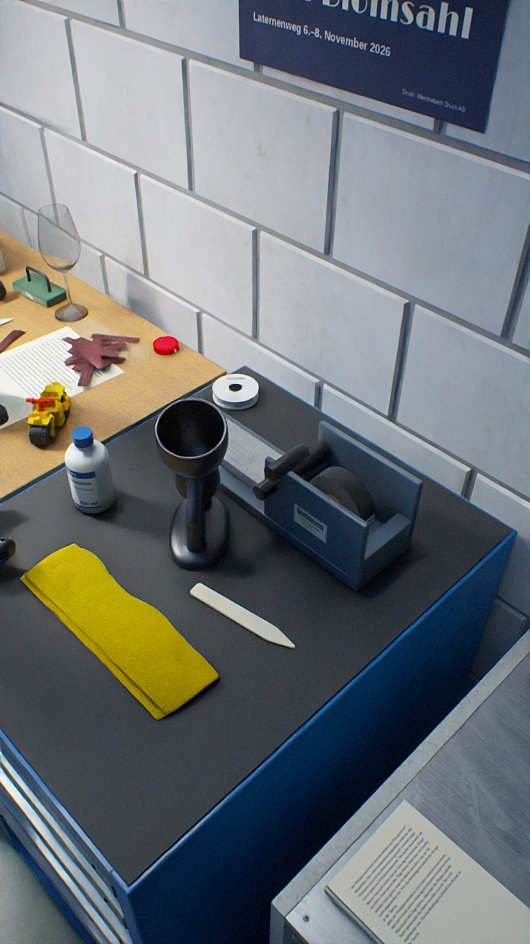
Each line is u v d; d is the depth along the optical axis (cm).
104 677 98.8
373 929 76.8
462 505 120.2
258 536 115.7
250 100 119.2
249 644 102.3
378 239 114.4
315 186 118.2
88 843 84.6
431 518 118.3
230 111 123.3
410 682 117.0
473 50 90.4
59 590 107.5
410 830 83.6
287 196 123.4
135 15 128.2
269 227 129.8
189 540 109.7
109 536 115.7
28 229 192.5
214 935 111.3
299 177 119.6
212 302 151.7
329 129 111.0
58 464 134.7
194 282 152.8
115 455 128.4
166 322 167.5
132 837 84.7
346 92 105.9
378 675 103.8
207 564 110.7
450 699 142.6
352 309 125.2
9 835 166.4
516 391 109.8
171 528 115.2
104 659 100.3
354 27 100.1
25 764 90.9
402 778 89.7
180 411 103.9
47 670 99.5
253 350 149.7
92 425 142.0
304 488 104.9
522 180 93.9
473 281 106.0
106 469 114.8
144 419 144.1
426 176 103.3
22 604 106.9
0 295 171.2
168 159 140.2
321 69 106.9
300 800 107.6
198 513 105.7
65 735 93.2
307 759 100.4
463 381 115.9
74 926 158.6
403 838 83.0
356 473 113.5
